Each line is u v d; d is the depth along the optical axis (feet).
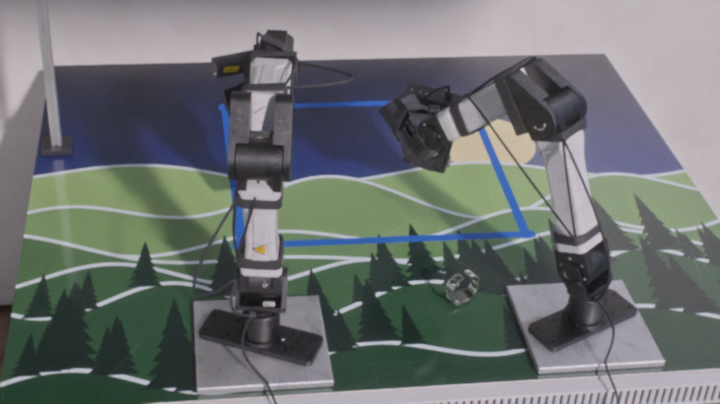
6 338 10.181
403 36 9.459
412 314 6.561
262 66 5.872
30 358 6.119
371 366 6.188
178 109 8.340
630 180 7.831
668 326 6.577
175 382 6.019
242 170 5.399
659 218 7.471
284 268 6.085
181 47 9.269
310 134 8.137
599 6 9.526
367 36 9.418
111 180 7.545
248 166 5.389
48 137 7.871
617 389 6.142
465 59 9.195
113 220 7.179
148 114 8.262
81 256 6.864
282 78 5.758
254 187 5.514
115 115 8.230
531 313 6.549
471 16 9.432
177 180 7.580
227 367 6.068
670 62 9.914
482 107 6.304
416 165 7.187
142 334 6.316
